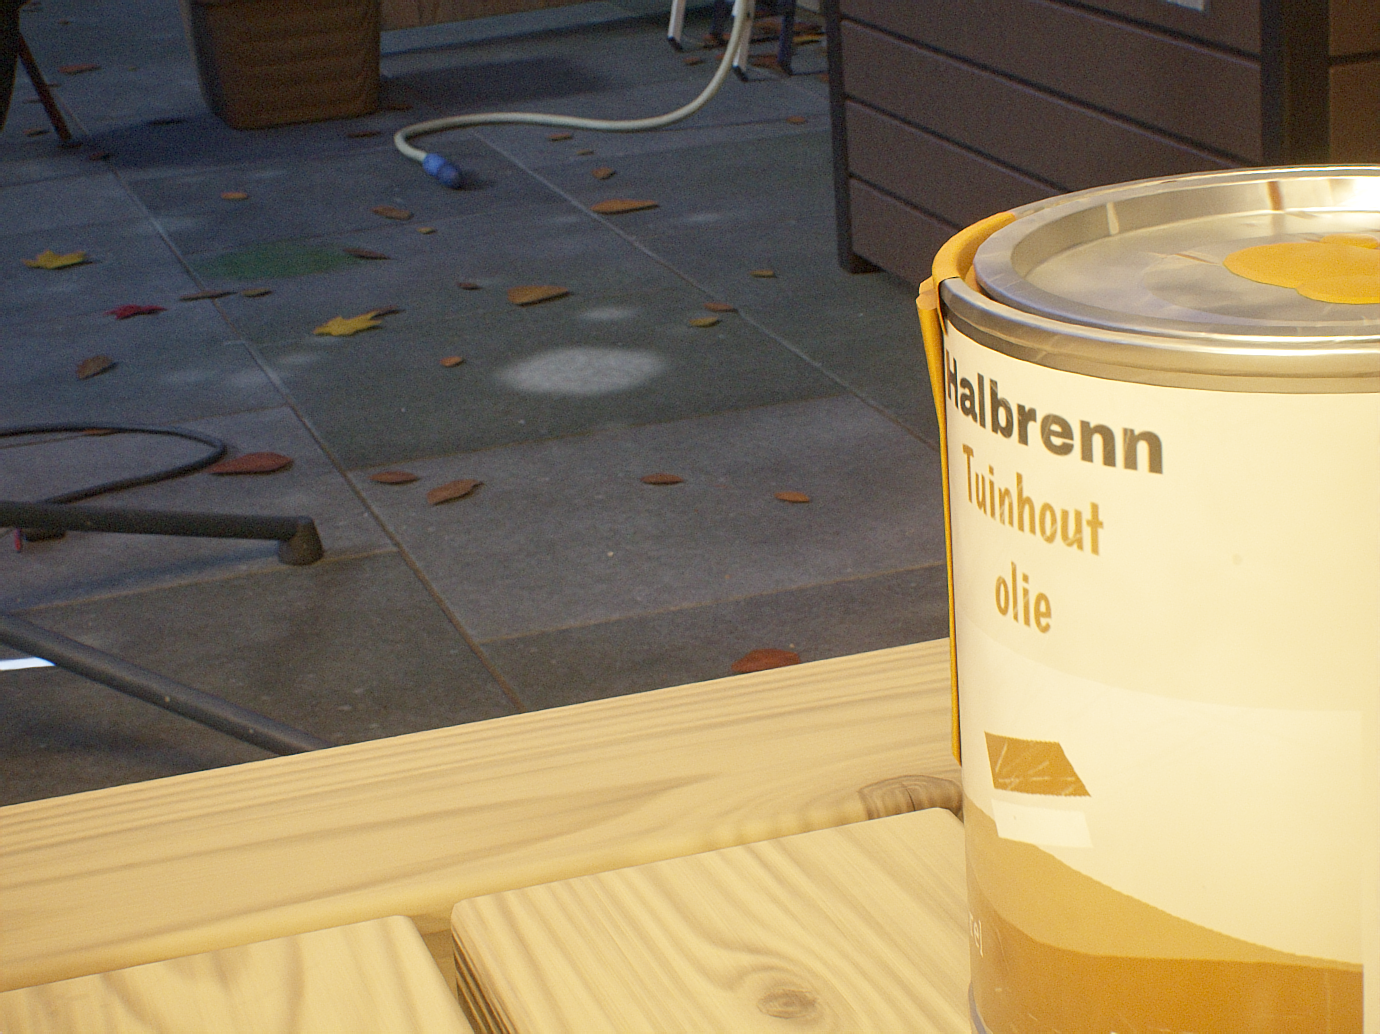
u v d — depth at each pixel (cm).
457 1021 48.8
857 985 48.9
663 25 616.4
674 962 50.1
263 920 52.8
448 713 264.1
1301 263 44.0
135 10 687.6
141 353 390.6
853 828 54.7
